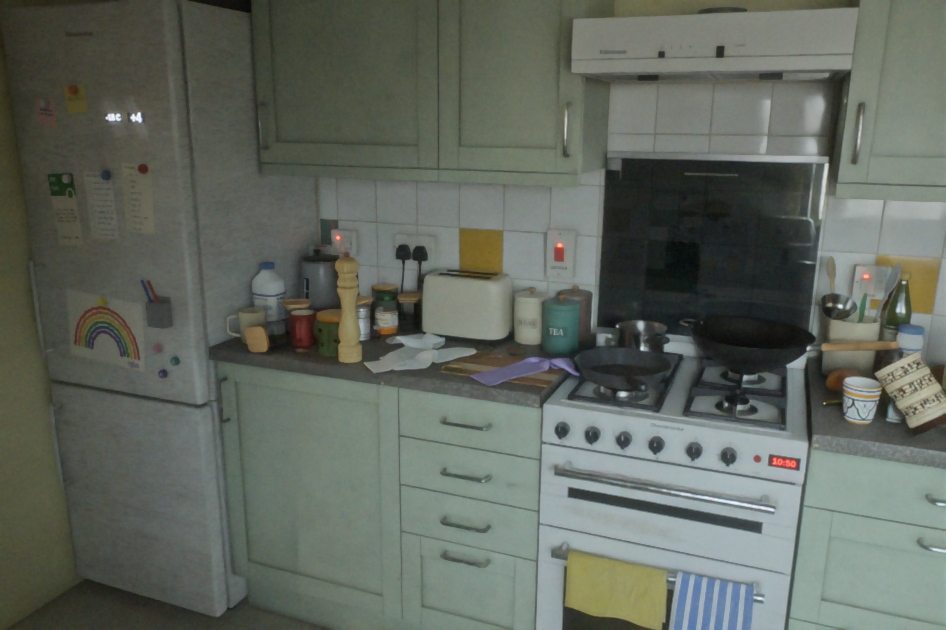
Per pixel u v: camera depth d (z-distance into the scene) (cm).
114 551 249.5
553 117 198.4
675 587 176.2
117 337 226.7
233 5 223.1
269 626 241.8
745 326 215.8
